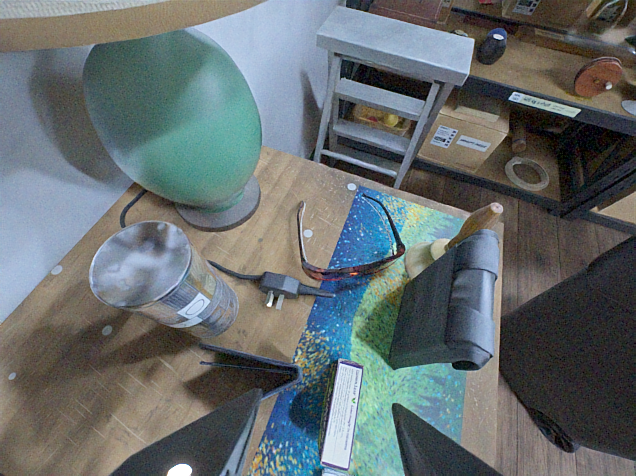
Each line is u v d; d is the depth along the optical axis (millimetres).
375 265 354
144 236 198
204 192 300
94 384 308
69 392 303
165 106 226
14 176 313
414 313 296
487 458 298
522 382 1051
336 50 636
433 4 1171
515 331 979
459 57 606
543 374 936
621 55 1259
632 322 623
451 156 1563
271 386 318
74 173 374
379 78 1997
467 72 579
